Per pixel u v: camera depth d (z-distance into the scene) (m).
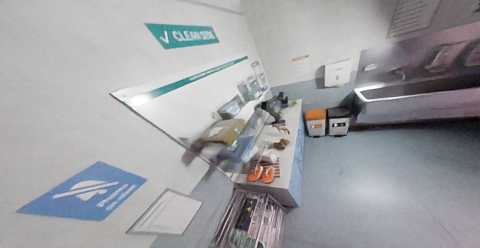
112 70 0.496
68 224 0.393
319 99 2.163
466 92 1.269
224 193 1.027
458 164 1.460
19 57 0.341
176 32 0.734
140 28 0.584
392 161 1.695
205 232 0.843
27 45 0.351
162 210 0.621
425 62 1.484
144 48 0.594
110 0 0.501
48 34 0.380
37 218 0.351
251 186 1.155
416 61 1.494
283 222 1.368
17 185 0.330
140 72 0.575
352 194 1.508
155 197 0.601
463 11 1.151
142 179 0.558
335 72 1.679
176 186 0.691
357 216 1.329
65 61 0.403
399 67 1.574
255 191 1.284
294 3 1.337
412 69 1.562
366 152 1.912
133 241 0.524
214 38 1.015
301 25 1.463
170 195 0.658
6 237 0.315
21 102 0.340
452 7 1.147
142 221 0.551
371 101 1.530
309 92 2.101
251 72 1.554
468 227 1.070
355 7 1.269
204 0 0.891
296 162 1.384
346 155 1.964
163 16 0.677
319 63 1.732
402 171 1.562
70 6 0.417
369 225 1.248
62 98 0.395
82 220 0.416
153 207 0.589
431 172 1.469
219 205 0.970
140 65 0.576
